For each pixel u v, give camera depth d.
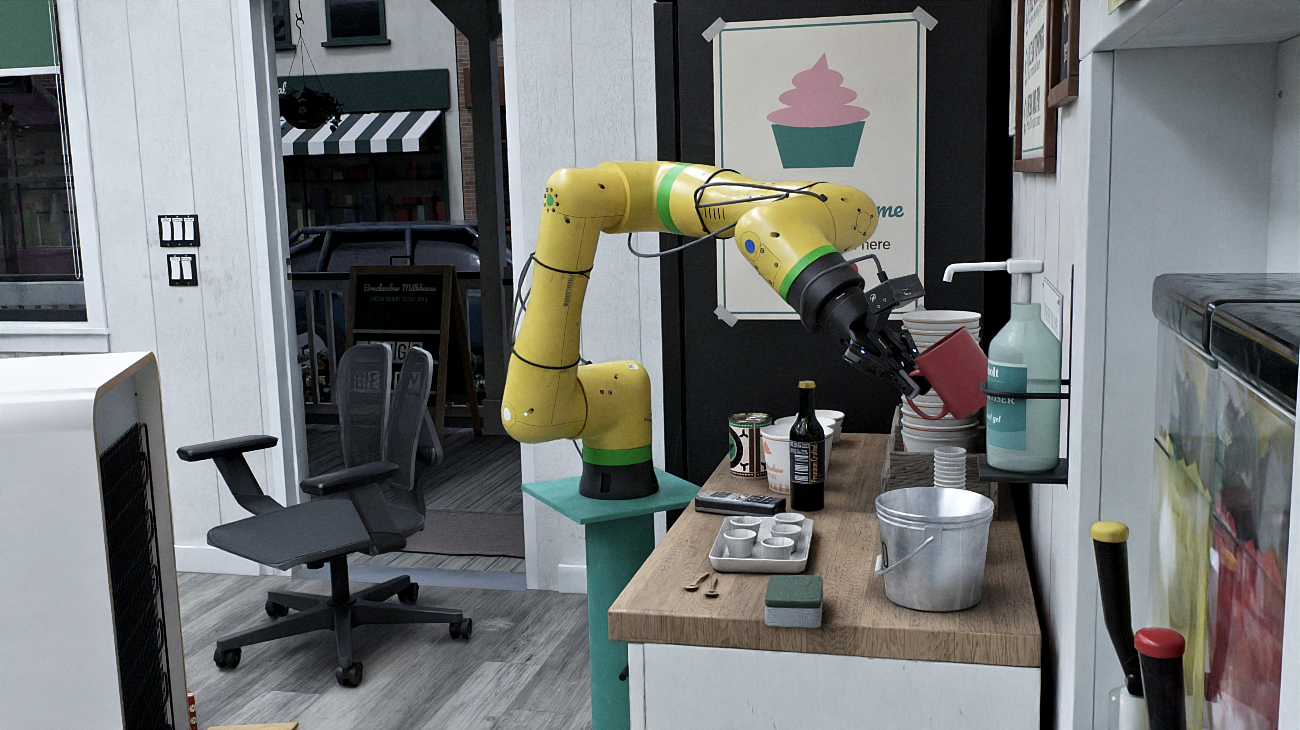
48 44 4.336
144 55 4.302
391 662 3.661
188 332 4.435
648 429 2.331
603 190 2.036
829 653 1.427
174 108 4.308
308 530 3.702
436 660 3.668
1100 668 1.058
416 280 6.506
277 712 3.334
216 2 4.209
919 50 2.379
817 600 1.404
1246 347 0.609
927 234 2.431
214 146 4.296
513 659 3.660
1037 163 1.581
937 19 2.363
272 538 3.627
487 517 5.191
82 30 4.343
